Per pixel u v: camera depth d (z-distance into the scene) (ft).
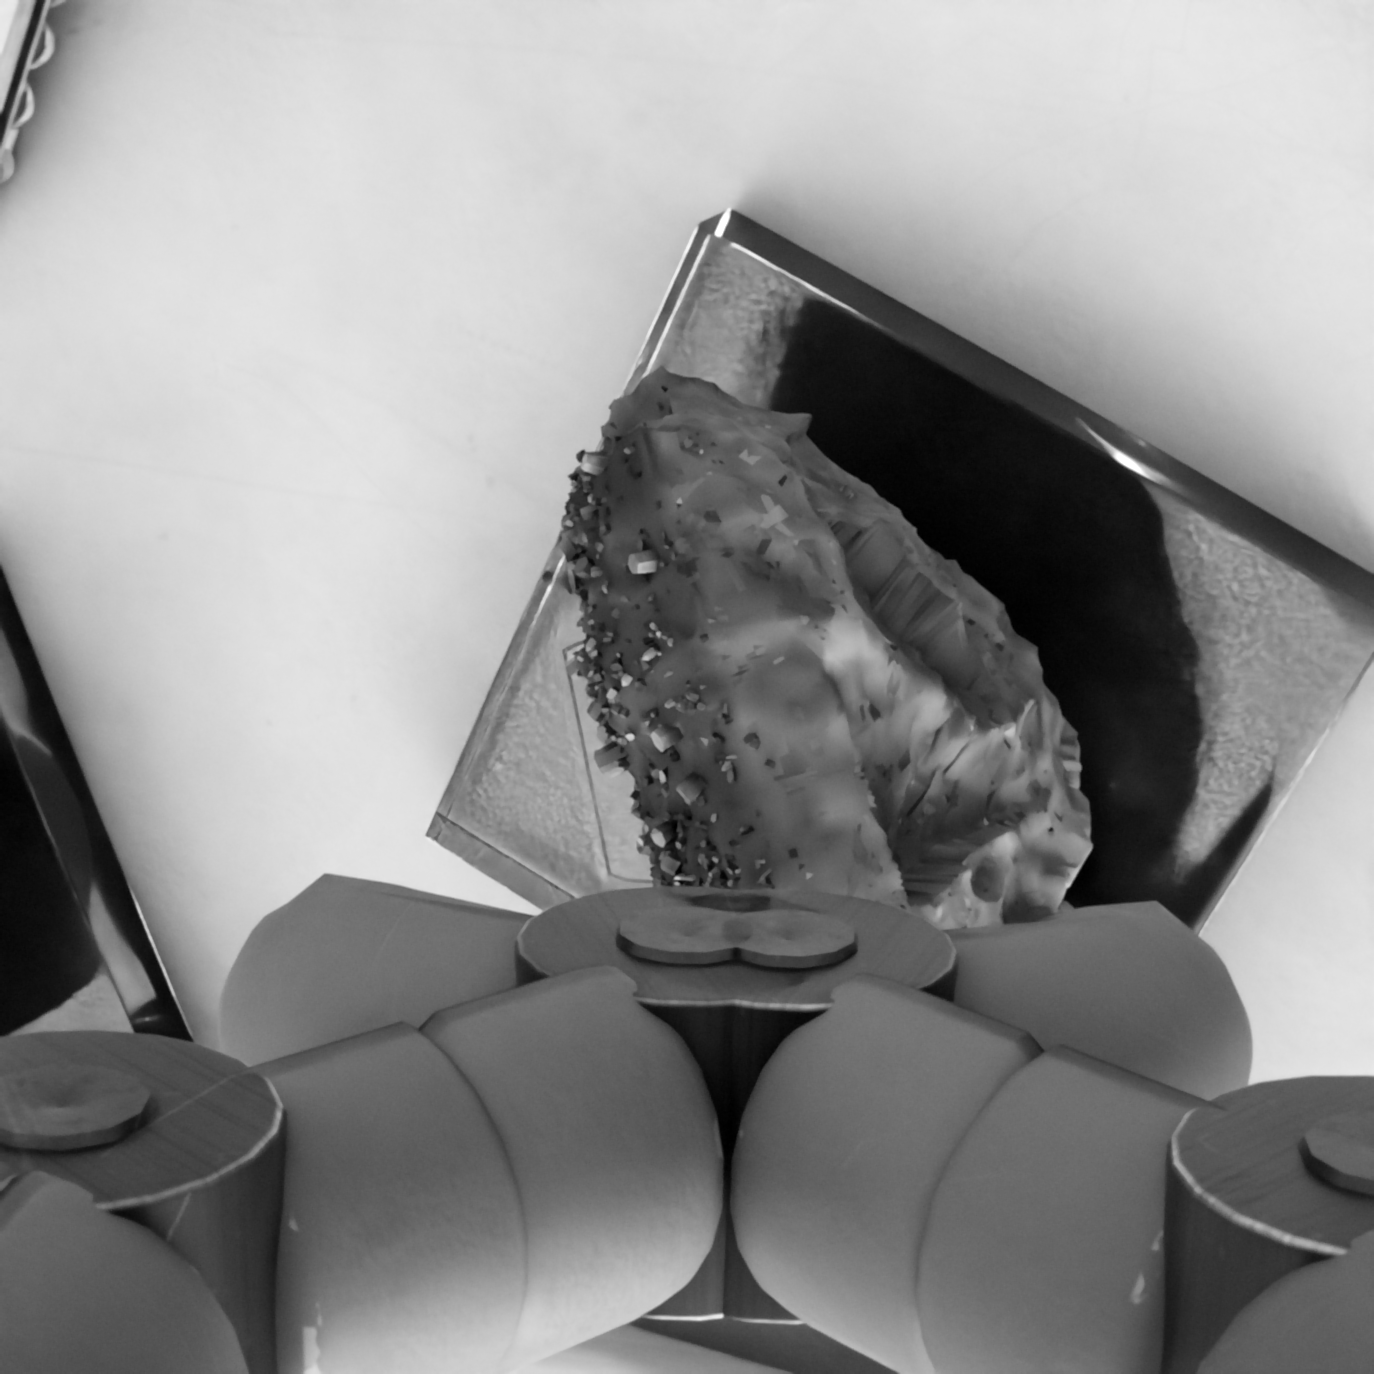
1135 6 0.754
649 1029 0.367
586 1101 0.353
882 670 0.668
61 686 0.990
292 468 0.918
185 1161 0.306
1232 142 0.757
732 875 0.667
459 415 0.885
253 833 0.978
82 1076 0.326
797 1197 0.357
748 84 0.808
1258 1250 0.296
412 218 0.867
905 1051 0.357
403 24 0.844
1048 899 0.708
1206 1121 0.325
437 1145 0.336
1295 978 0.839
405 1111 0.336
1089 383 0.799
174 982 1.018
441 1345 0.335
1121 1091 0.336
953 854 0.688
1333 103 0.742
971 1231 0.334
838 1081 0.359
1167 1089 0.335
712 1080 0.373
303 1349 0.320
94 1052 0.338
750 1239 0.368
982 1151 0.338
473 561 0.903
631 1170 0.355
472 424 0.885
